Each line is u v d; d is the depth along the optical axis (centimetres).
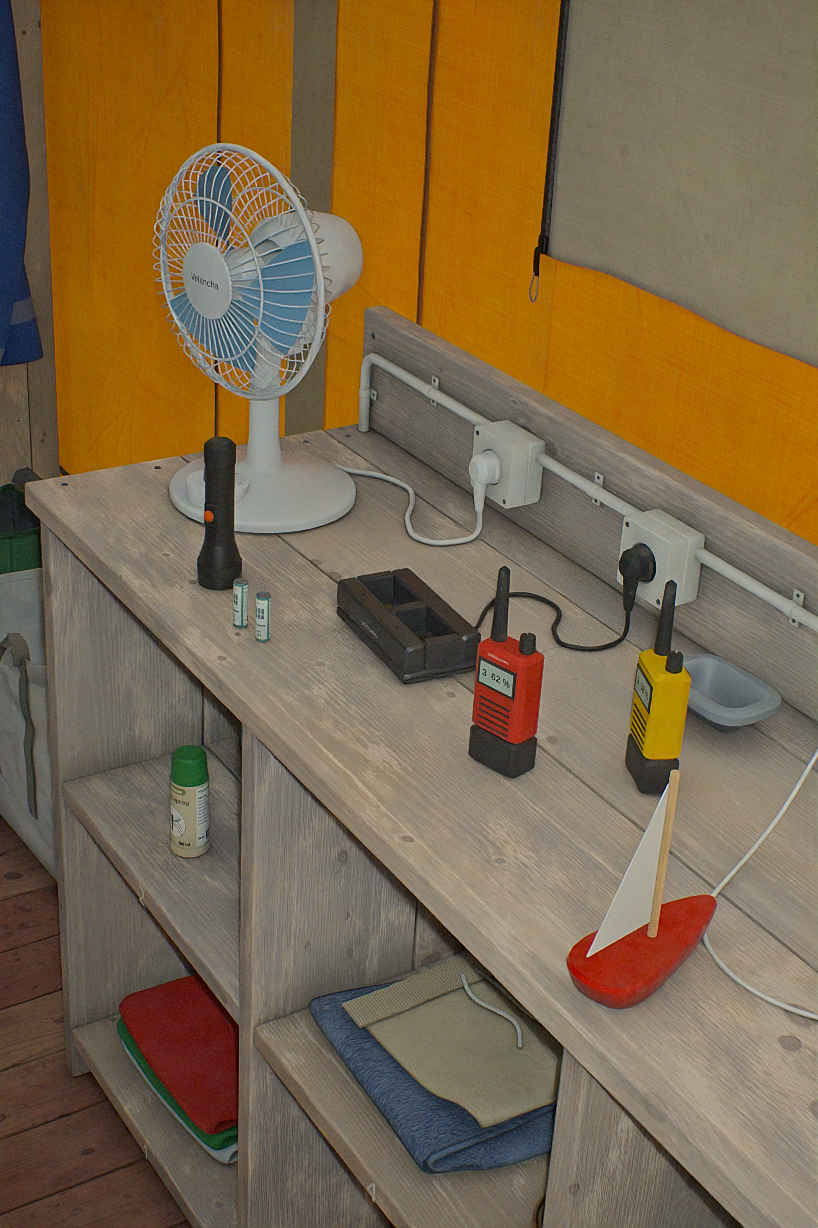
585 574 187.3
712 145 171.3
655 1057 120.9
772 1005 126.3
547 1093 165.2
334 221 189.9
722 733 159.5
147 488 201.0
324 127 234.8
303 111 238.7
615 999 123.0
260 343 180.9
